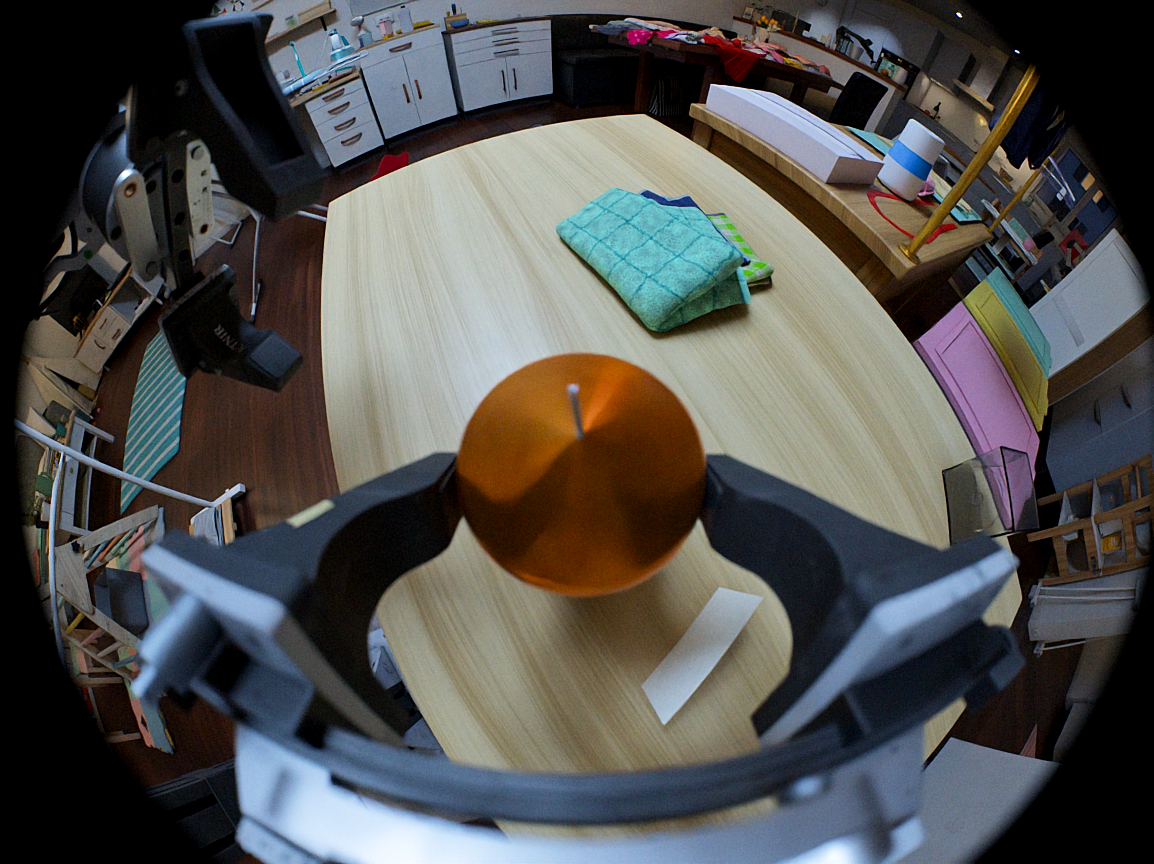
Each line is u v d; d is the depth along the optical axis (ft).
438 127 6.193
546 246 0.983
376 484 0.245
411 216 1.069
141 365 3.625
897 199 1.187
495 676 0.569
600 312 0.885
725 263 0.756
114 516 2.351
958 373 1.167
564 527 0.241
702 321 0.887
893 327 0.943
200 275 0.266
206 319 0.286
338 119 4.270
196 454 3.009
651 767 0.496
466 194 1.114
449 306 0.889
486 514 0.259
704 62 3.749
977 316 1.419
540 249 0.977
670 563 0.663
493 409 0.289
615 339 0.854
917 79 4.487
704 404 0.794
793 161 1.149
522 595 0.634
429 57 4.231
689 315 0.850
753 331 0.883
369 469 0.715
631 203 0.876
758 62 3.671
